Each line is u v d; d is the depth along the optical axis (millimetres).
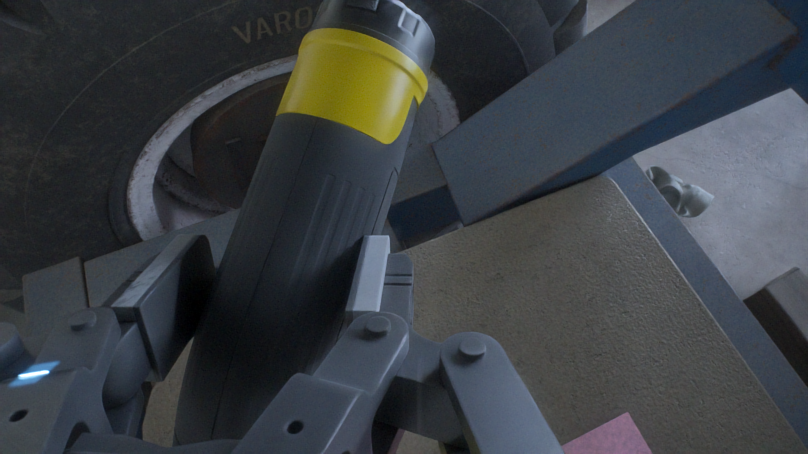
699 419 459
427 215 696
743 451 446
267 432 71
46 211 610
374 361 91
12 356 98
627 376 477
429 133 946
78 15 443
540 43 740
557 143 562
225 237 601
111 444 78
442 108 838
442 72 742
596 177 588
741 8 468
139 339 112
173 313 124
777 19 449
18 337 101
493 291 517
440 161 654
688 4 497
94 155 581
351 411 76
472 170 623
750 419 460
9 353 97
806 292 1138
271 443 70
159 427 447
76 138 542
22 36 436
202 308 140
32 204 590
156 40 484
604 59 542
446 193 664
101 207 669
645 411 462
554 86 573
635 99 517
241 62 572
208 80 573
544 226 554
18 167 539
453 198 635
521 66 761
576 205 568
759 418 460
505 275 525
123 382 107
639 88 516
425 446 445
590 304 512
